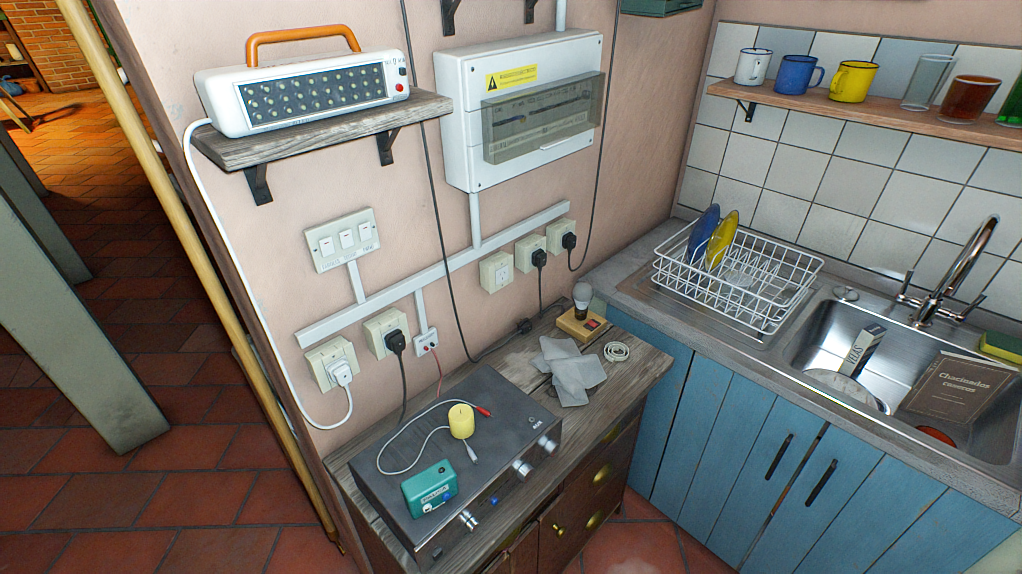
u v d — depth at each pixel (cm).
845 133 131.0
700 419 136.0
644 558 165.2
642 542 169.5
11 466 194.9
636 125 136.8
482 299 118.8
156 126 66.4
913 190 125.9
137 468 193.5
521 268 120.6
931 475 96.1
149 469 193.1
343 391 97.9
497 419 97.4
